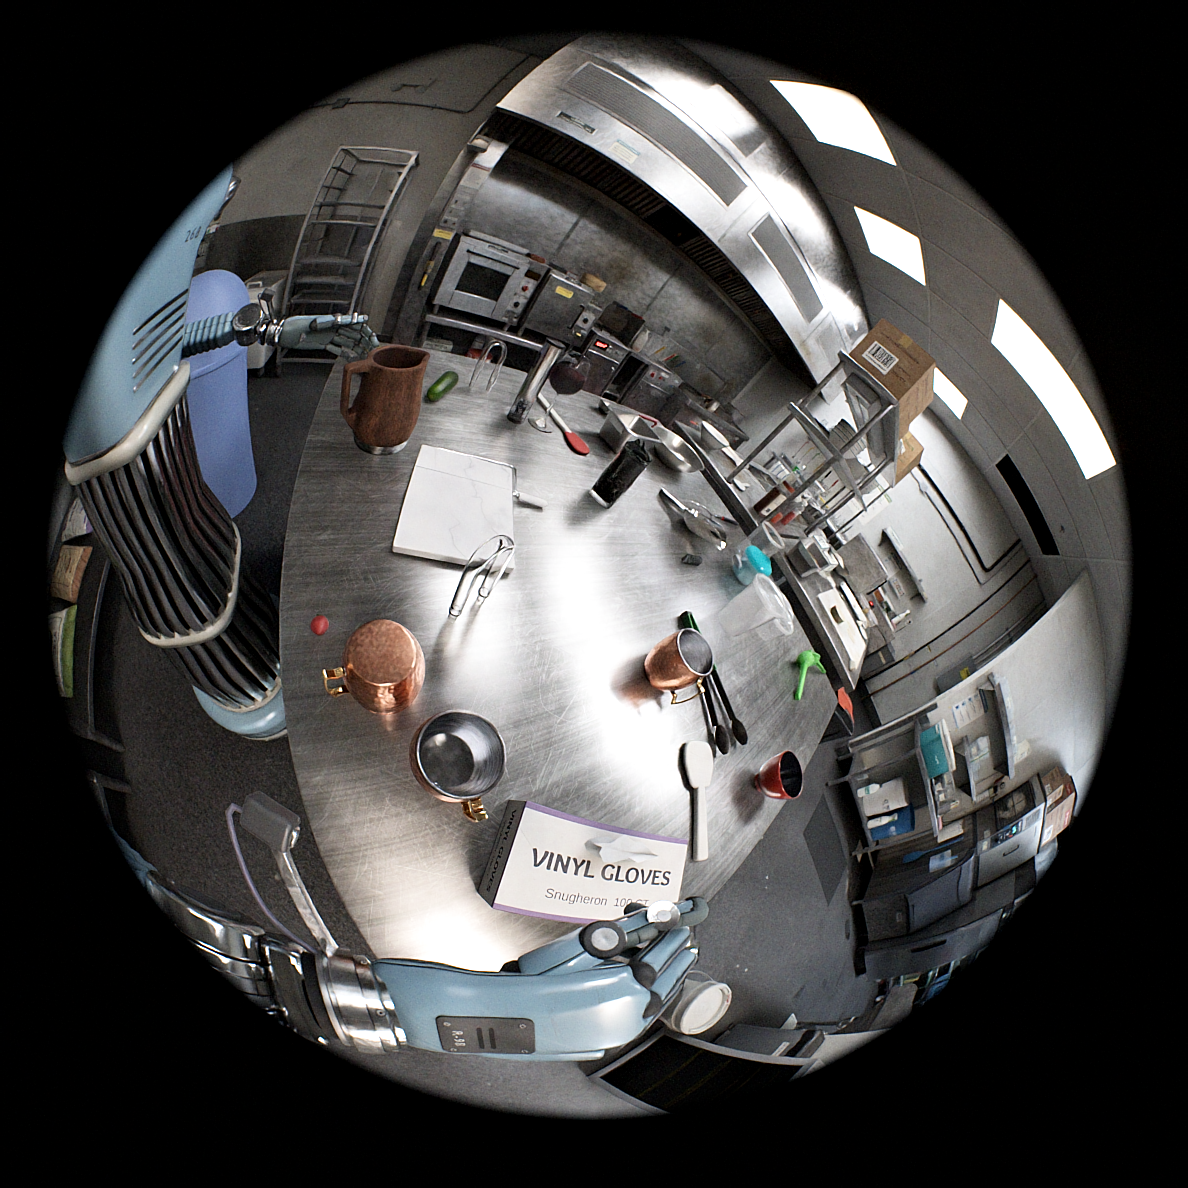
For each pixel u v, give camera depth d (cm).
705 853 37.4
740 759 54.4
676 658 48.4
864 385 87.3
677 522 94.5
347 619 33.8
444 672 37.6
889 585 315.9
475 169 79.3
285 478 114.0
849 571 192.1
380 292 169.2
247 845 37.5
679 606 71.2
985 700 118.9
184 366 13.5
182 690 47.1
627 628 58.9
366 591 37.2
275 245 73.8
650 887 27.1
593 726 44.1
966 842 73.0
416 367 41.2
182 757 35.6
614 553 69.5
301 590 31.6
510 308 182.7
